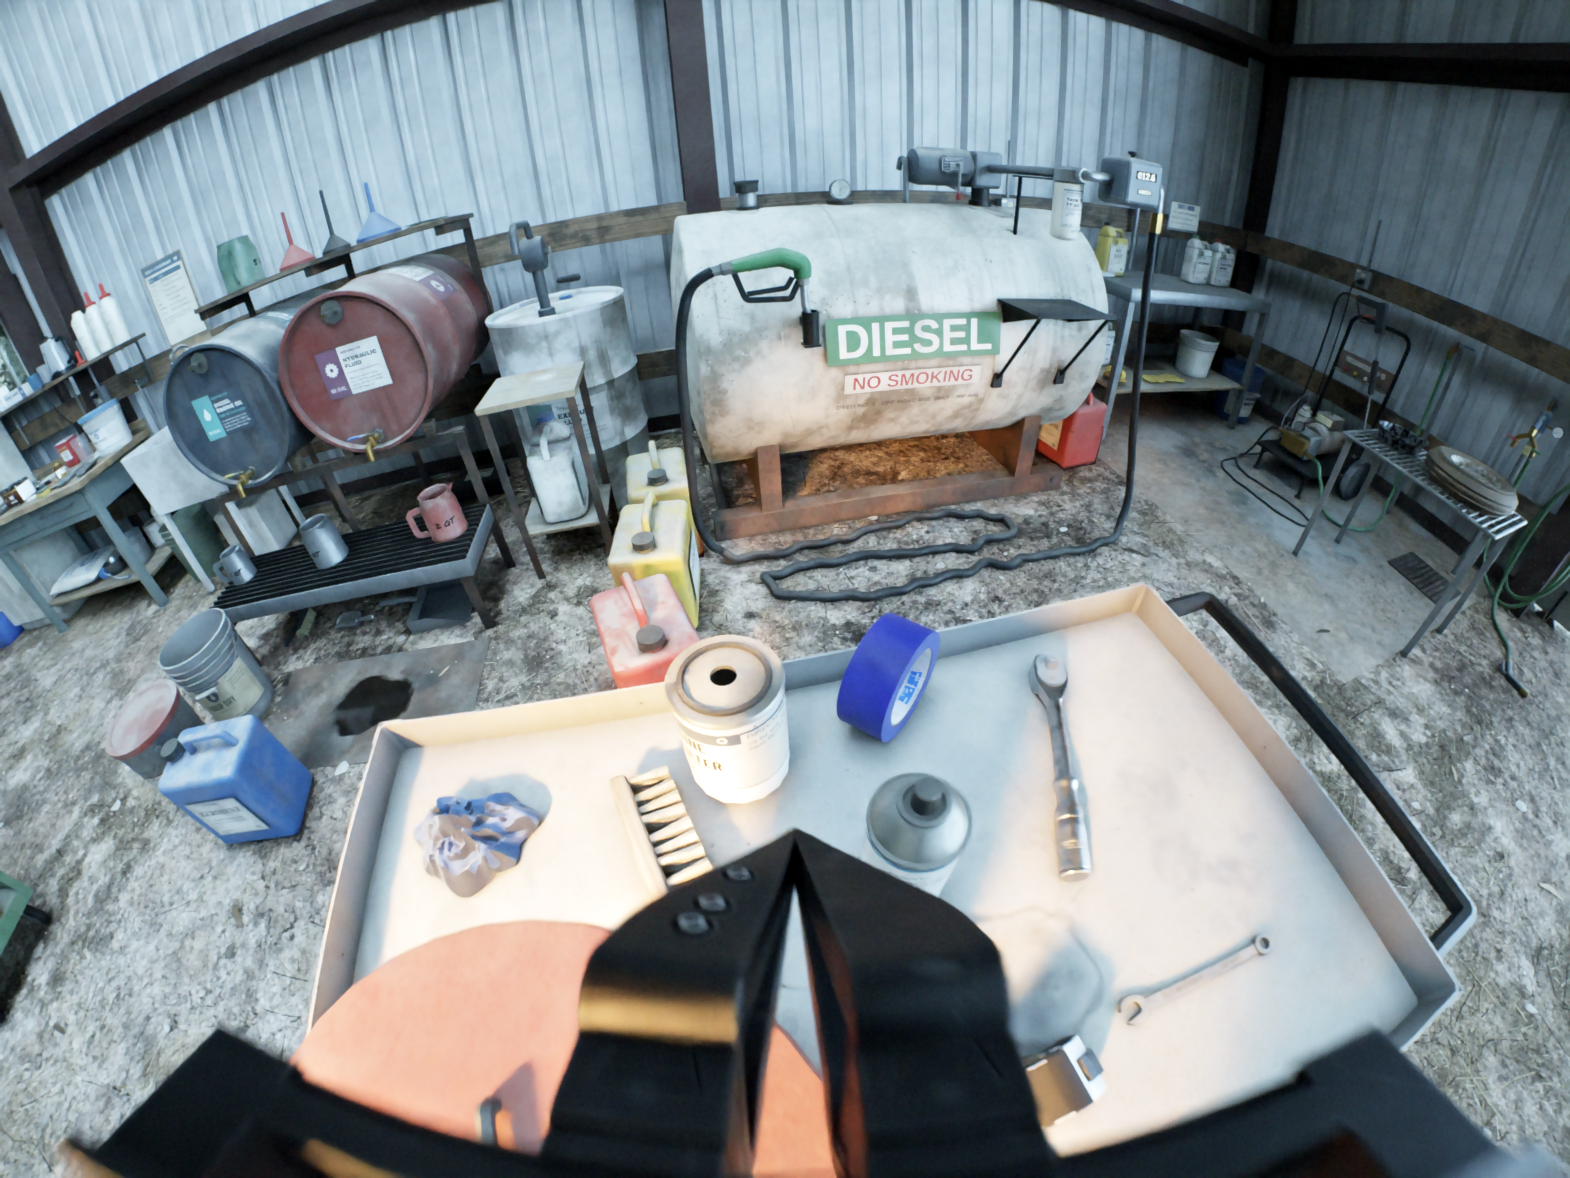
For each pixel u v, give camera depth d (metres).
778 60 2.012
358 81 1.607
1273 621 1.651
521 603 1.991
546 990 0.141
